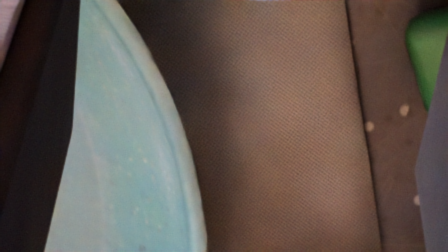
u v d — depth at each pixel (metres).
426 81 0.219
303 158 0.230
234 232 0.234
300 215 0.233
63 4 0.069
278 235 0.234
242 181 0.232
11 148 0.057
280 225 0.234
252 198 0.232
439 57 0.216
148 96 0.206
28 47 0.064
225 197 0.232
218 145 0.230
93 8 0.203
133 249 0.225
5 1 0.066
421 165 0.084
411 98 0.229
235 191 0.232
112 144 0.221
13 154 0.057
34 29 0.065
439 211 0.076
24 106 0.060
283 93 0.227
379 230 0.236
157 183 0.216
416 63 0.219
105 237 0.230
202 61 0.226
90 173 0.227
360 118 0.228
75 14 0.077
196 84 0.227
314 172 0.231
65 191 0.228
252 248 0.235
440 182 0.077
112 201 0.227
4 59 0.063
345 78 0.226
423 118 0.230
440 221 0.076
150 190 0.218
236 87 0.227
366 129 0.230
